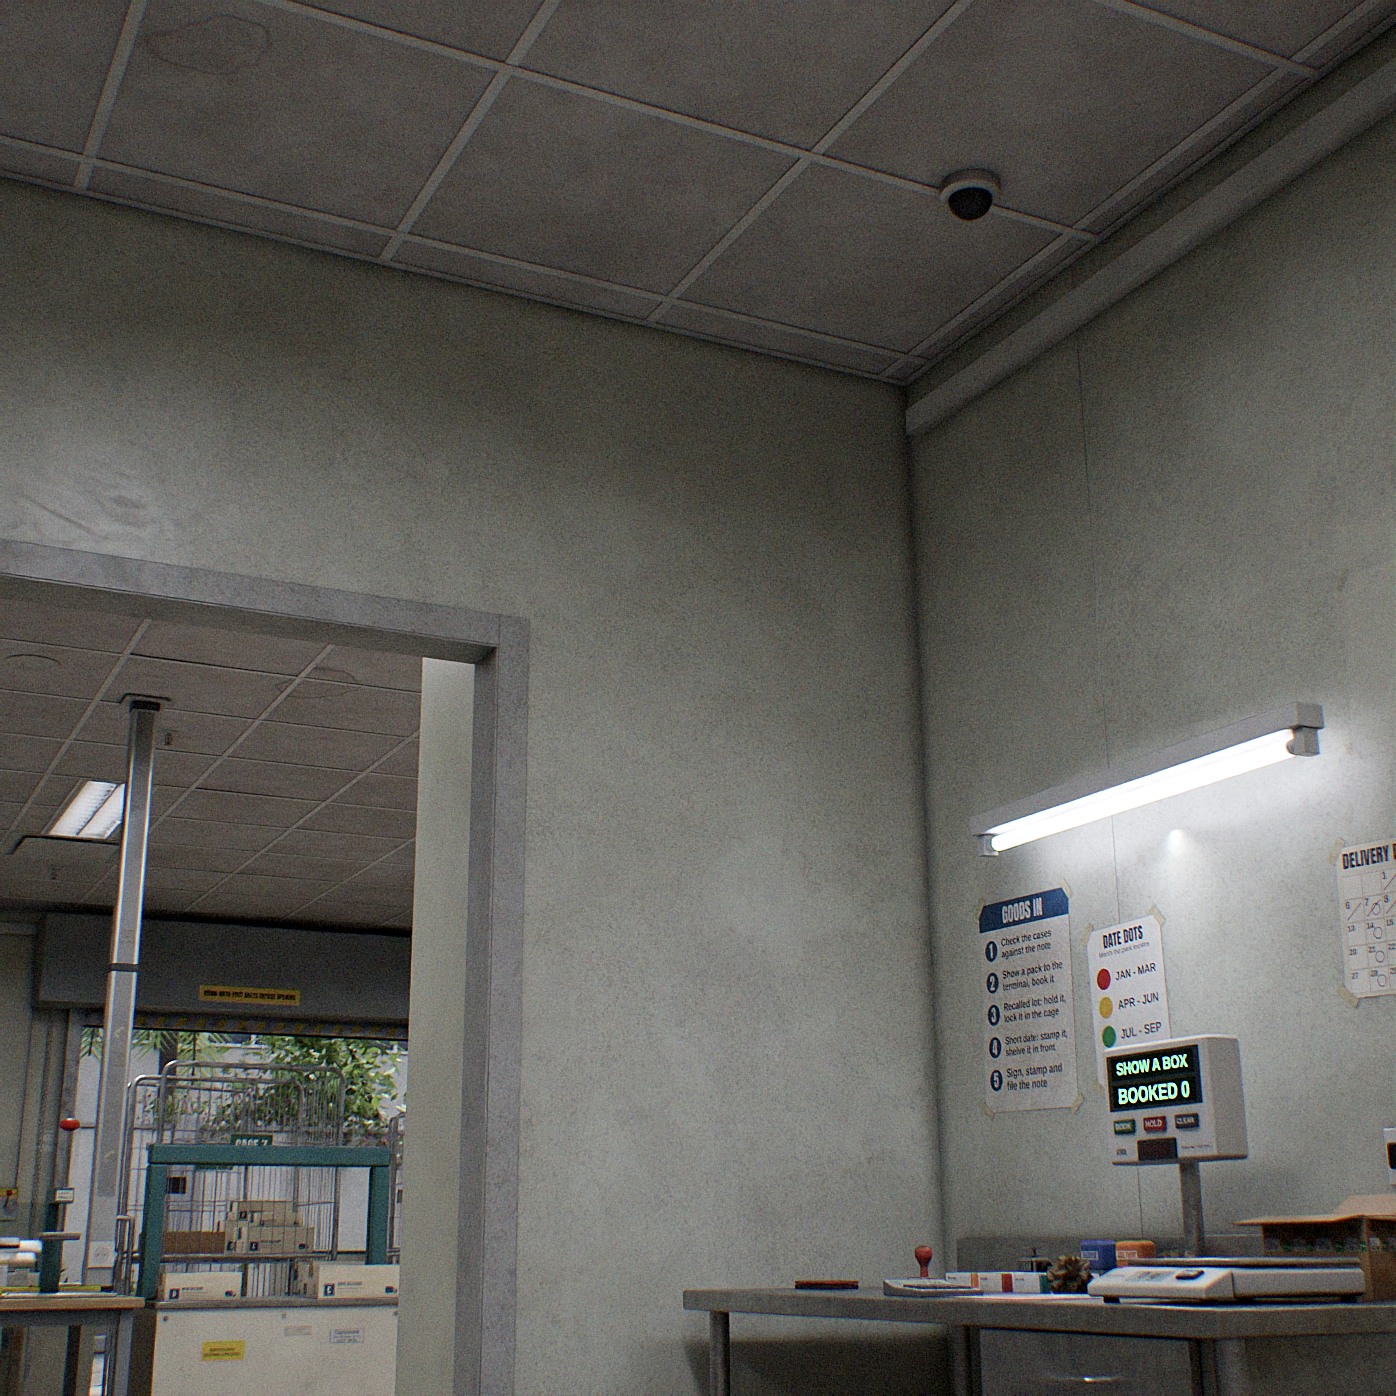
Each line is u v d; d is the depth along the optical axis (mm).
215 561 3482
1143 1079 2976
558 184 3532
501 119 3329
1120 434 3611
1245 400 3299
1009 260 3816
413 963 4327
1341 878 2954
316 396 3667
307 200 3581
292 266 3718
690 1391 3477
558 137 3384
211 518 3501
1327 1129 2917
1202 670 3313
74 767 7738
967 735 3957
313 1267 6333
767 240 3733
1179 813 3321
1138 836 3414
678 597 3927
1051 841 3647
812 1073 3772
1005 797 3805
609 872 3684
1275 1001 3052
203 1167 8437
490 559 3747
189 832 8946
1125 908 3422
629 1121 3564
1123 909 3426
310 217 3639
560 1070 3528
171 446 3503
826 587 4109
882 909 3953
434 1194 3996
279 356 3653
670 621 3902
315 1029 11433
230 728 7179
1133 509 3546
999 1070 3705
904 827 4035
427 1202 4030
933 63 3180
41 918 10933
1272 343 3255
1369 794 2925
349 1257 13374
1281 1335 2239
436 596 3671
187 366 3560
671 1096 3617
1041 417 3857
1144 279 3589
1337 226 3146
